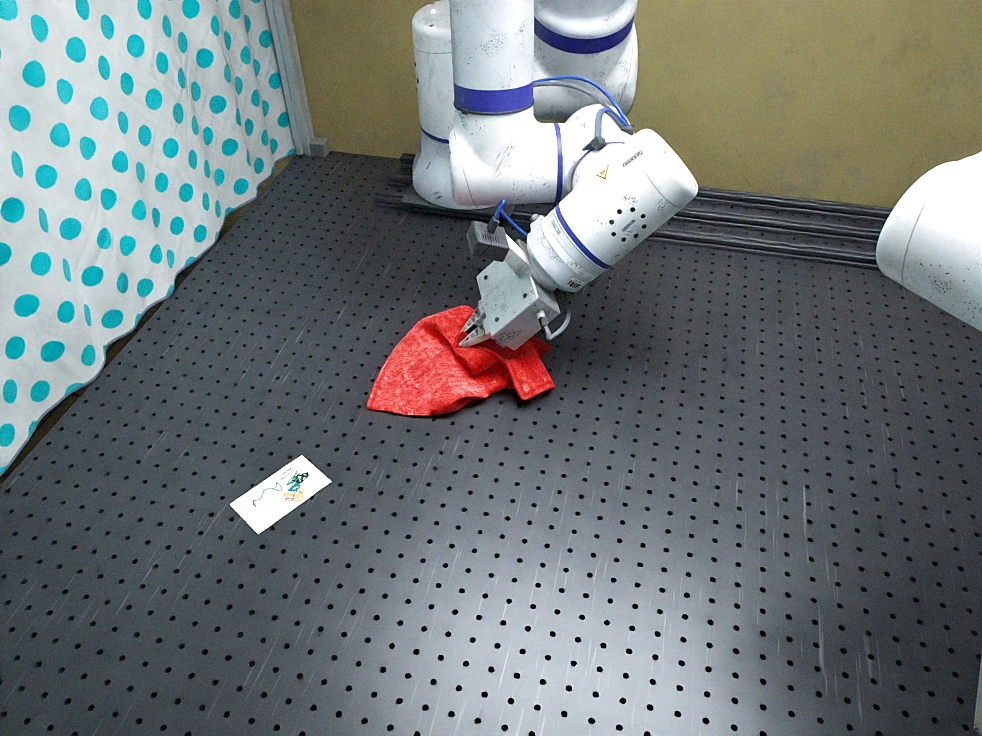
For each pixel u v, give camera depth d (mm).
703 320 1119
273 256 1250
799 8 1823
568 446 948
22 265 907
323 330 1114
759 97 1983
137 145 1075
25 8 858
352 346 1088
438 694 727
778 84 1950
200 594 807
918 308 1133
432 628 776
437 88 1183
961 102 1875
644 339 1091
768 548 838
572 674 739
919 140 1959
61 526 872
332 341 1096
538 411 992
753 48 1907
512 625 777
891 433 956
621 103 1208
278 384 1034
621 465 925
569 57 1123
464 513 877
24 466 936
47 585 819
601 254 902
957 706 712
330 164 1468
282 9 1306
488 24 862
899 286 1171
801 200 1317
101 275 1044
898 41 1819
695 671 740
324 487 907
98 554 844
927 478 905
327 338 1101
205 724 709
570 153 959
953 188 557
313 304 1158
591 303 1151
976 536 853
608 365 1053
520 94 918
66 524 875
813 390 1013
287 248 1266
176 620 786
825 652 752
